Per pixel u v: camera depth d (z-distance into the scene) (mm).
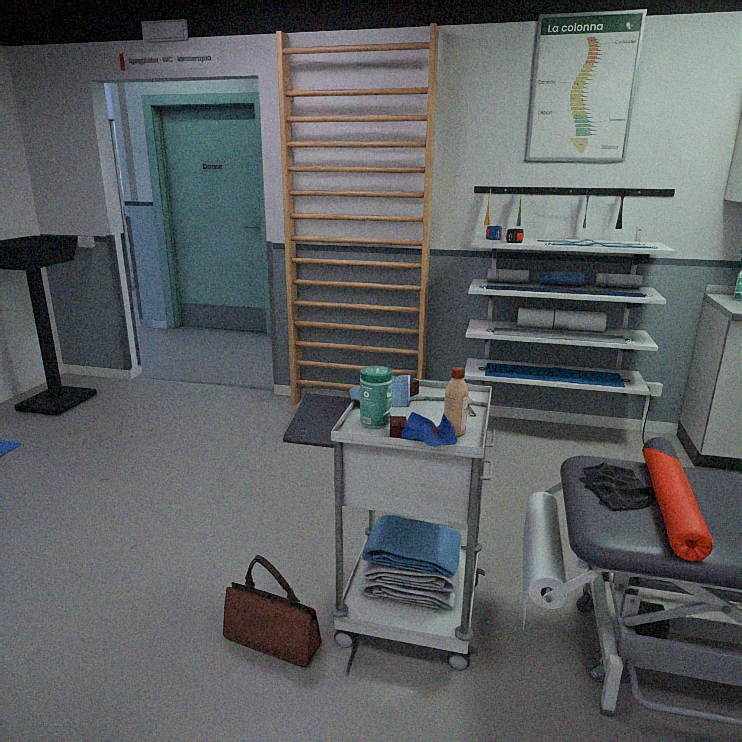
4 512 2832
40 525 2732
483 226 3566
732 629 1906
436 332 3854
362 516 2815
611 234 3408
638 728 1764
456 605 2058
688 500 1669
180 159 5473
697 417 3320
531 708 1827
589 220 3412
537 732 1750
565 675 1946
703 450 3207
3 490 3021
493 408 3919
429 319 3837
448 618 1999
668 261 3382
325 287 3939
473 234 3596
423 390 2131
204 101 5120
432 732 1748
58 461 3316
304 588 2337
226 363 4945
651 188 3282
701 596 1764
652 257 3395
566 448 3499
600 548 1629
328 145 3497
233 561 2493
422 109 3436
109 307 4405
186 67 3684
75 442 3541
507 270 3497
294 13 3434
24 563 2473
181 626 2142
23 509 2857
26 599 2270
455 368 1733
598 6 3069
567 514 1828
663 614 1833
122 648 2044
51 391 4044
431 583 2025
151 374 4680
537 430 3733
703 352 3316
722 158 3155
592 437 3641
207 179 5472
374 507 1834
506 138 3378
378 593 2081
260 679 1924
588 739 1730
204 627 2138
